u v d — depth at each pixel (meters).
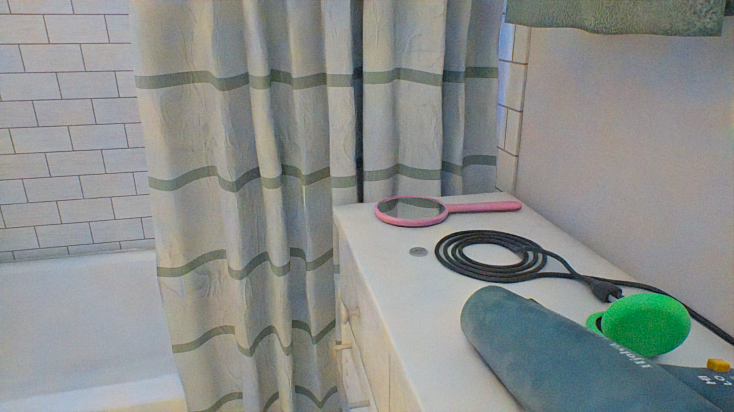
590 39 0.668
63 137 1.508
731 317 0.498
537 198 0.828
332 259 0.963
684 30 0.415
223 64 0.758
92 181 1.567
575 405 0.314
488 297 0.445
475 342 0.437
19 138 1.483
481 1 0.860
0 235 1.563
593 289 0.554
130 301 1.637
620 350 0.330
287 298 0.902
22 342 1.592
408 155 0.873
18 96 1.447
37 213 1.564
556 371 0.338
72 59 1.444
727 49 0.479
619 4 0.487
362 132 0.916
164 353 1.686
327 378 1.034
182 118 0.815
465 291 0.569
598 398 0.305
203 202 0.882
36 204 1.555
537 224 0.749
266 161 0.806
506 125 0.892
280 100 0.849
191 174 0.852
